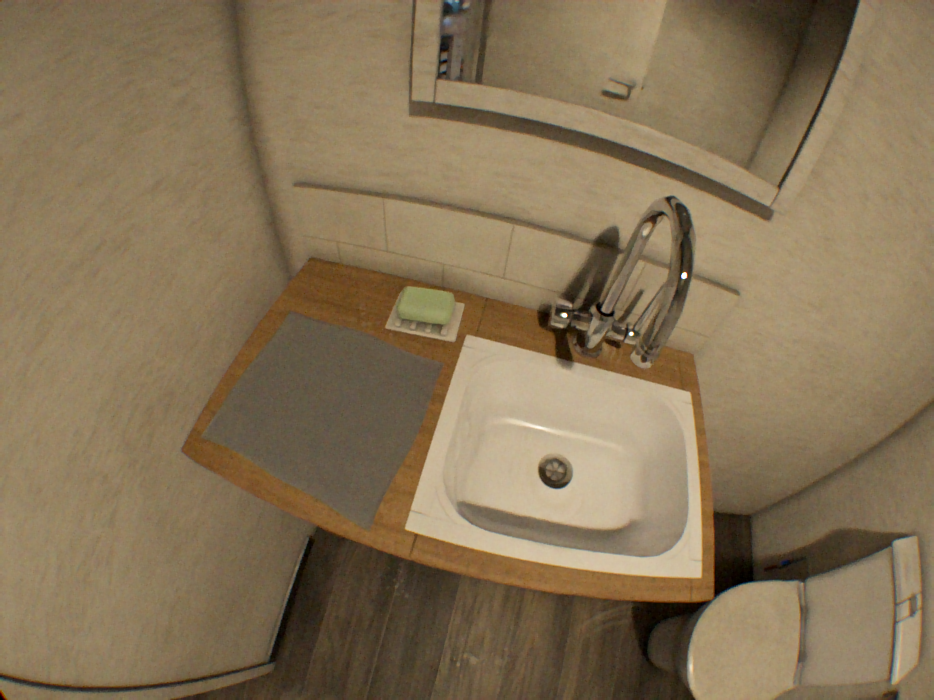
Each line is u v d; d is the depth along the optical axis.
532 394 0.559
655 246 0.462
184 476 0.432
